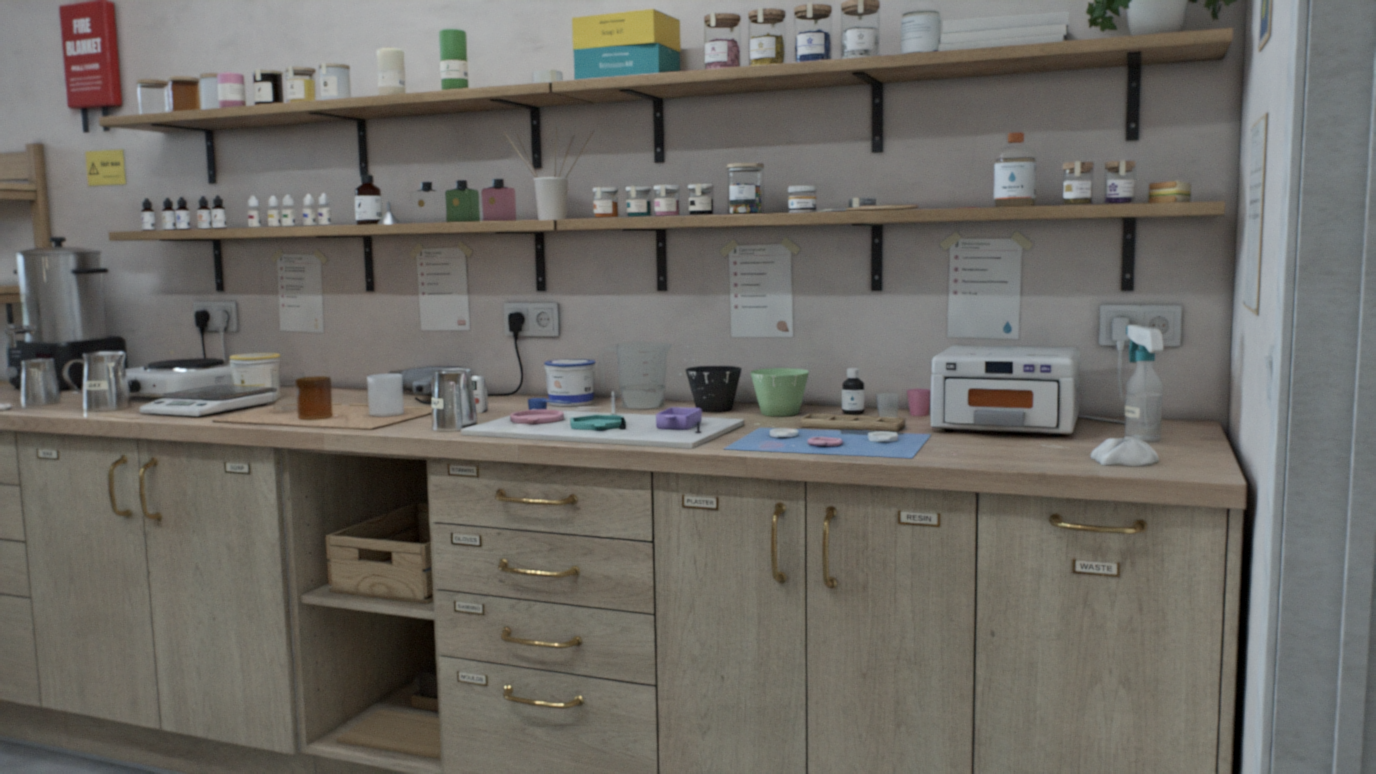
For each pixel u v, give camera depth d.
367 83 2.905
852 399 2.405
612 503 2.133
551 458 2.124
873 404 2.515
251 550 2.483
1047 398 2.075
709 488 2.054
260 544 2.471
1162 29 2.066
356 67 2.911
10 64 3.364
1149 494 1.737
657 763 2.169
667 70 2.465
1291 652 1.407
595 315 2.745
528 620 2.236
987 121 2.349
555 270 2.770
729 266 2.599
